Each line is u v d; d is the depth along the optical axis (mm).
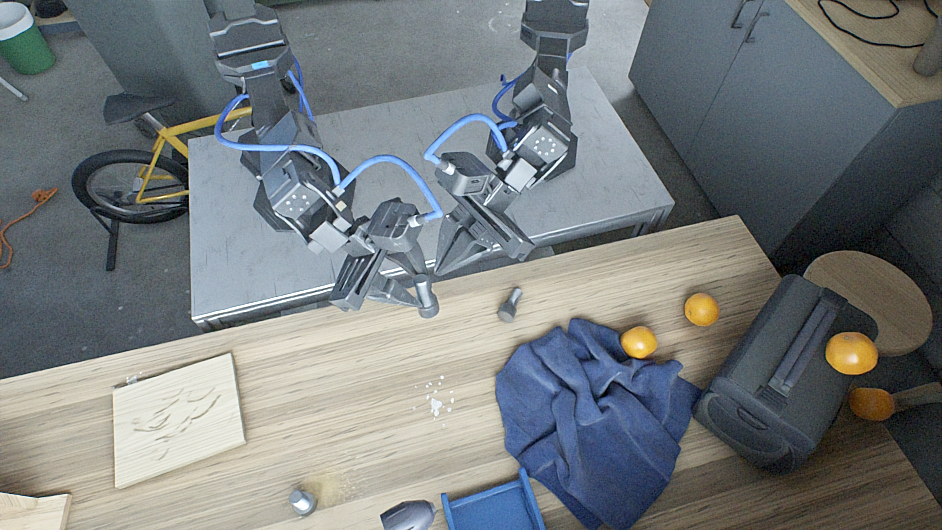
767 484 847
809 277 1414
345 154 1230
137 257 2131
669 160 2459
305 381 929
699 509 825
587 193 1176
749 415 770
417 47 2893
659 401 890
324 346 965
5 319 1975
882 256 2014
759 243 1993
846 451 876
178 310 2004
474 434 883
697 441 882
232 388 905
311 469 850
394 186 1180
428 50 2880
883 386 1878
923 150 1607
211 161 1213
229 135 1259
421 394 919
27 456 856
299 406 905
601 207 1155
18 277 2074
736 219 1136
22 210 2252
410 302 676
